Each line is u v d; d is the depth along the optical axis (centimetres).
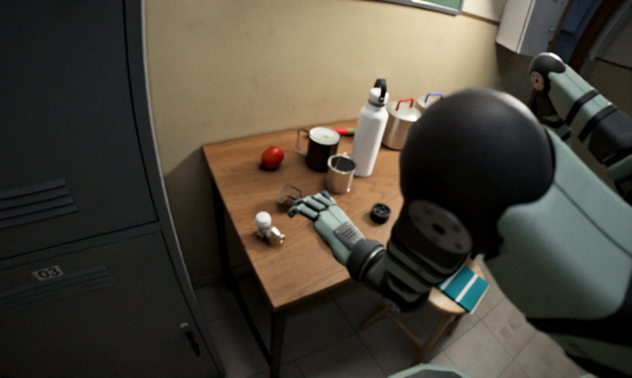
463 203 13.0
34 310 40.2
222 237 113.9
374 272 41.4
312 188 84.5
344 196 84.0
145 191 40.4
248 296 134.9
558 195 12.2
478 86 148.1
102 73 28.0
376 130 81.9
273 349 79.0
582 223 11.7
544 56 49.4
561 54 281.1
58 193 32.1
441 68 125.4
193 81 78.7
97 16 24.1
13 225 30.6
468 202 12.9
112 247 42.3
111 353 58.6
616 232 11.5
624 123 39.7
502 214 12.5
